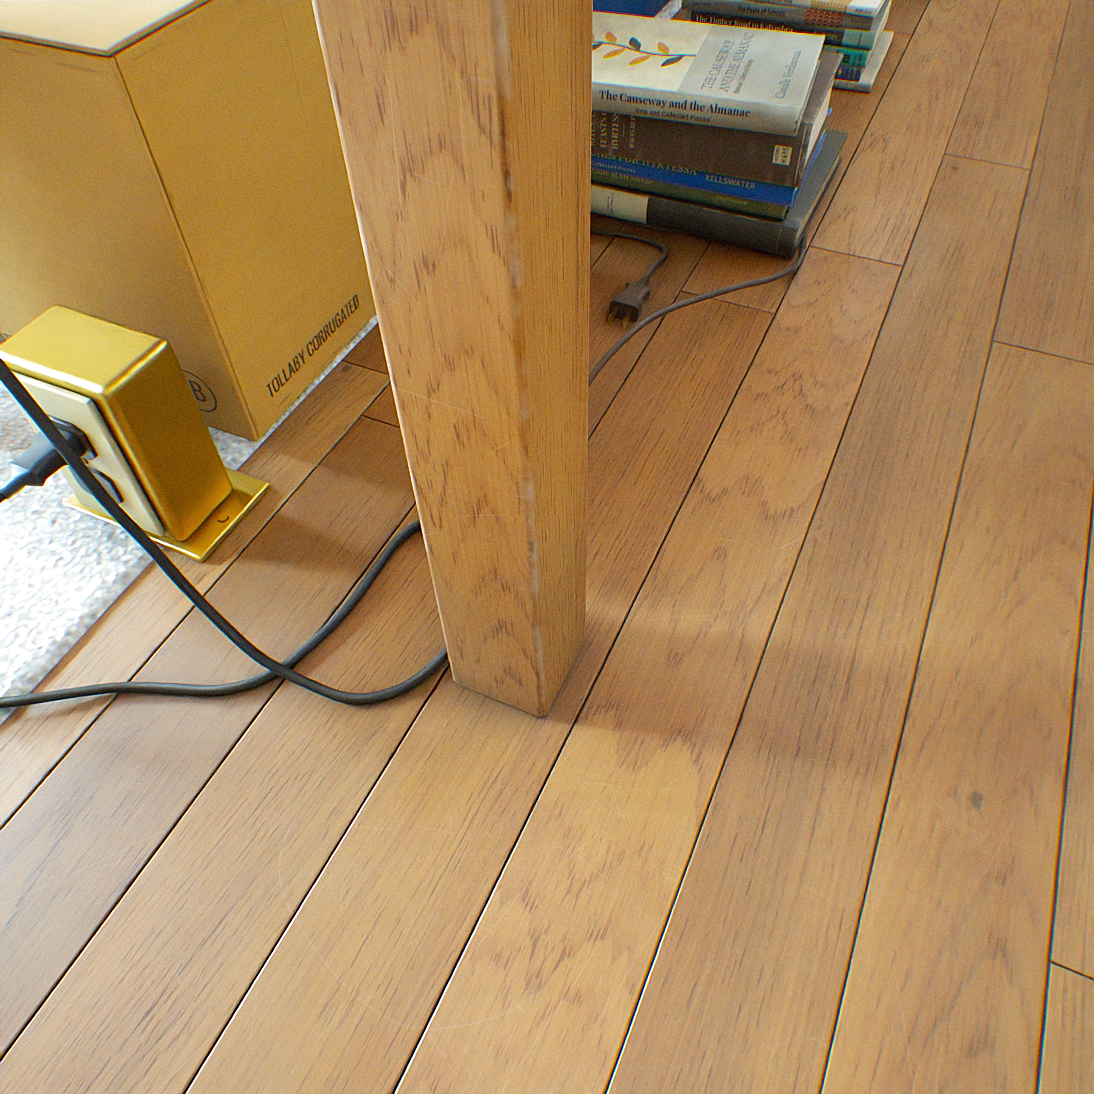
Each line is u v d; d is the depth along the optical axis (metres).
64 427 0.502
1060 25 1.088
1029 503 0.586
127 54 0.440
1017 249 0.777
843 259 0.773
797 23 0.962
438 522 0.391
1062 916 0.419
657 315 0.630
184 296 0.543
